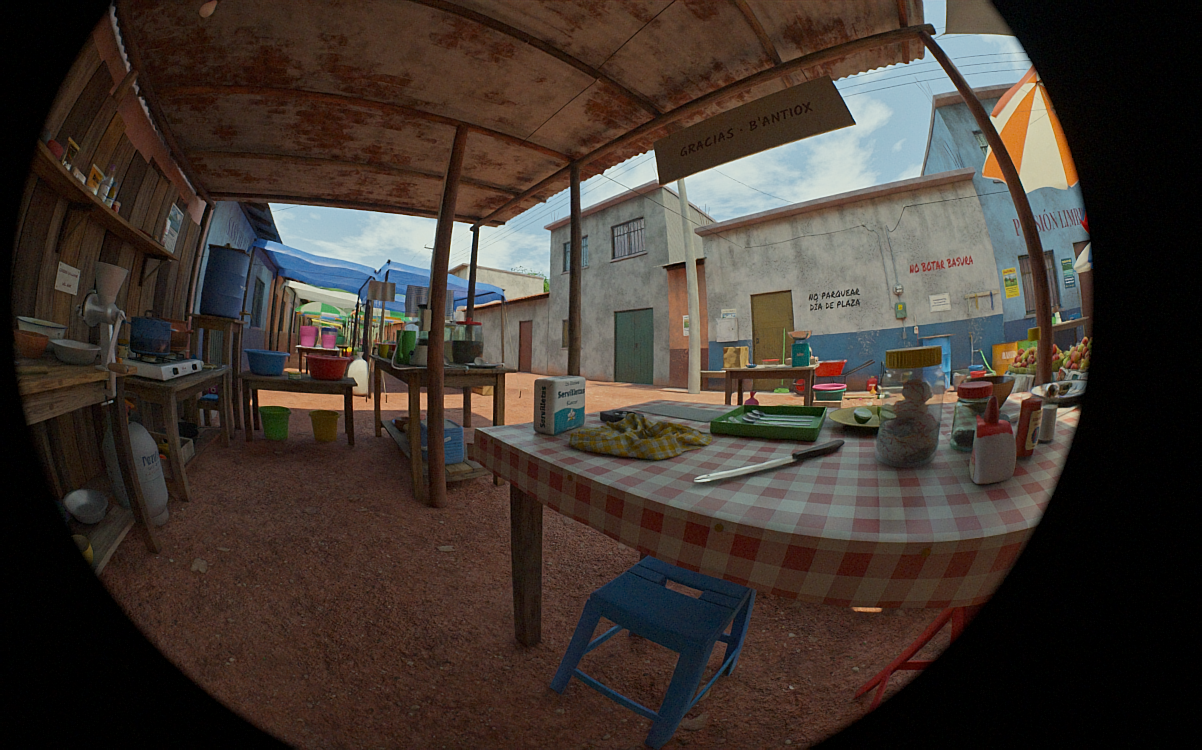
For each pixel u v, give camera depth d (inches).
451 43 45.10
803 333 91.26
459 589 30.04
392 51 43.69
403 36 40.72
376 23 35.71
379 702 7.67
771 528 8.13
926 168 153.51
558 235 442.87
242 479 41.93
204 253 85.75
